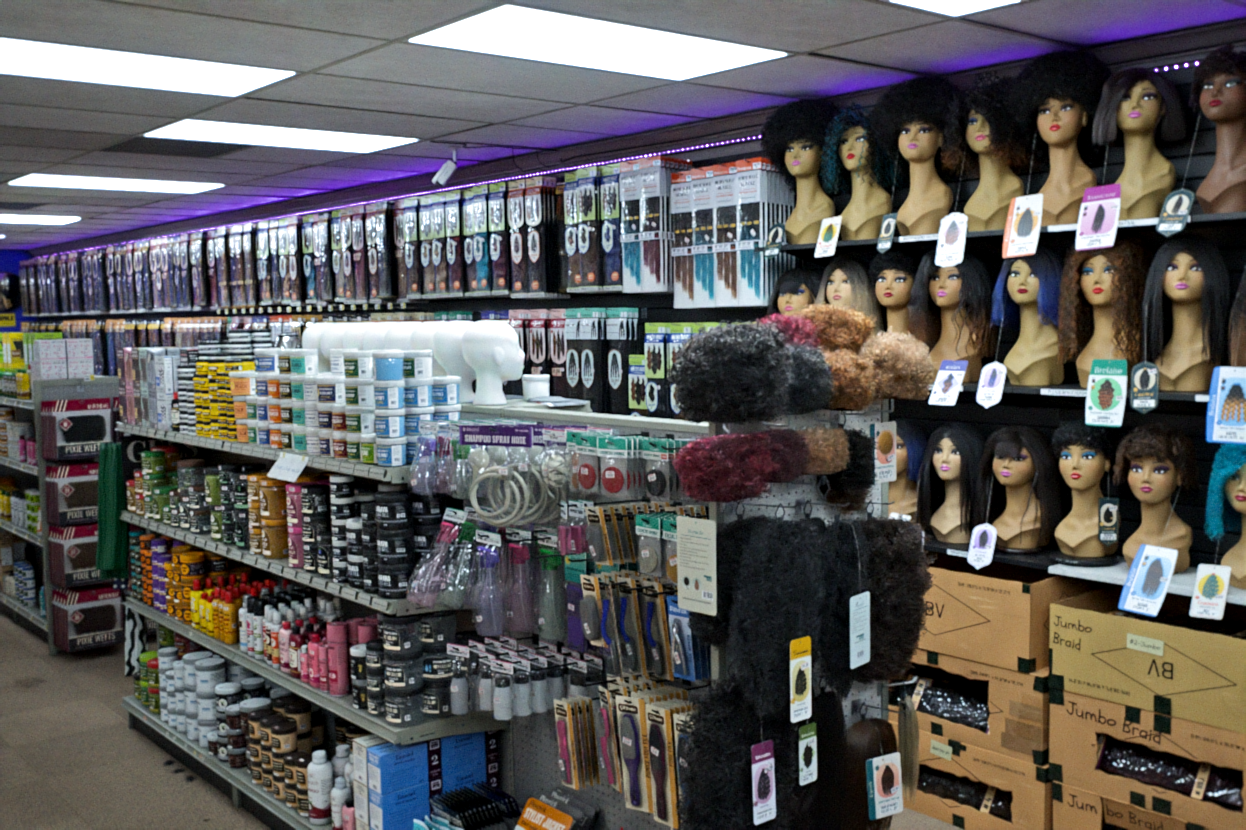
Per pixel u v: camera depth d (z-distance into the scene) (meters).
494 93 4.847
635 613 3.090
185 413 4.869
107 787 4.888
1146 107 3.868
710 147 5.694
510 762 3.969
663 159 5.650
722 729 2.706
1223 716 3.611
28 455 7.085
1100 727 3.918
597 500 3.534
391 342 4.339
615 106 5.217
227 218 9.984
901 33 3.936
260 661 4.475
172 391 5.018
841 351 2.991
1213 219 3.664
